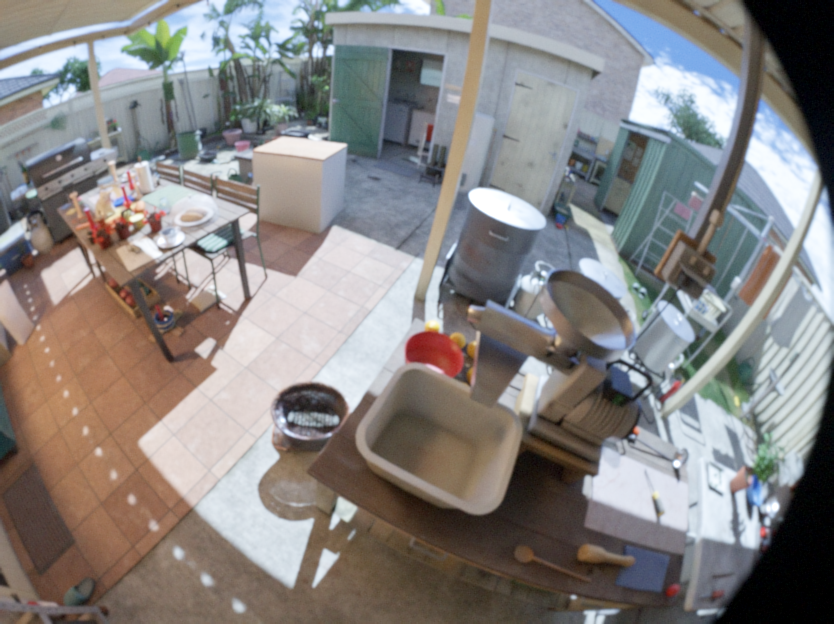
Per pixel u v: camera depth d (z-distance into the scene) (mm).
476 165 3869
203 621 724
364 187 4066
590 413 552
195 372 1759
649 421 1434
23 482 935
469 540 565
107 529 948
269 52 6215
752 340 1424
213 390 1679
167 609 726
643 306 2519
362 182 4210
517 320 634
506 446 616
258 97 6790
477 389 655
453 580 933
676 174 2233
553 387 644
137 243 1498
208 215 1644
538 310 2112
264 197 3008
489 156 3821
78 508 975
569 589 391
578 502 590
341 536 1127
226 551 1017
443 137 4292
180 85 5448
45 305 2038
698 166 1895
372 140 4960
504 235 1745
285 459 1411
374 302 2336
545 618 661
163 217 1740
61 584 609
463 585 906
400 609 844
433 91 5563
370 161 5037
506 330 632
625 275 2992
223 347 1927
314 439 1186
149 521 1048
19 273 2351
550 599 660
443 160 4278
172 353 1848
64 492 1010
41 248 2556
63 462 1138
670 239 2701
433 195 4058
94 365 1681
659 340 1383
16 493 863
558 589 407
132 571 824
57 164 2308
